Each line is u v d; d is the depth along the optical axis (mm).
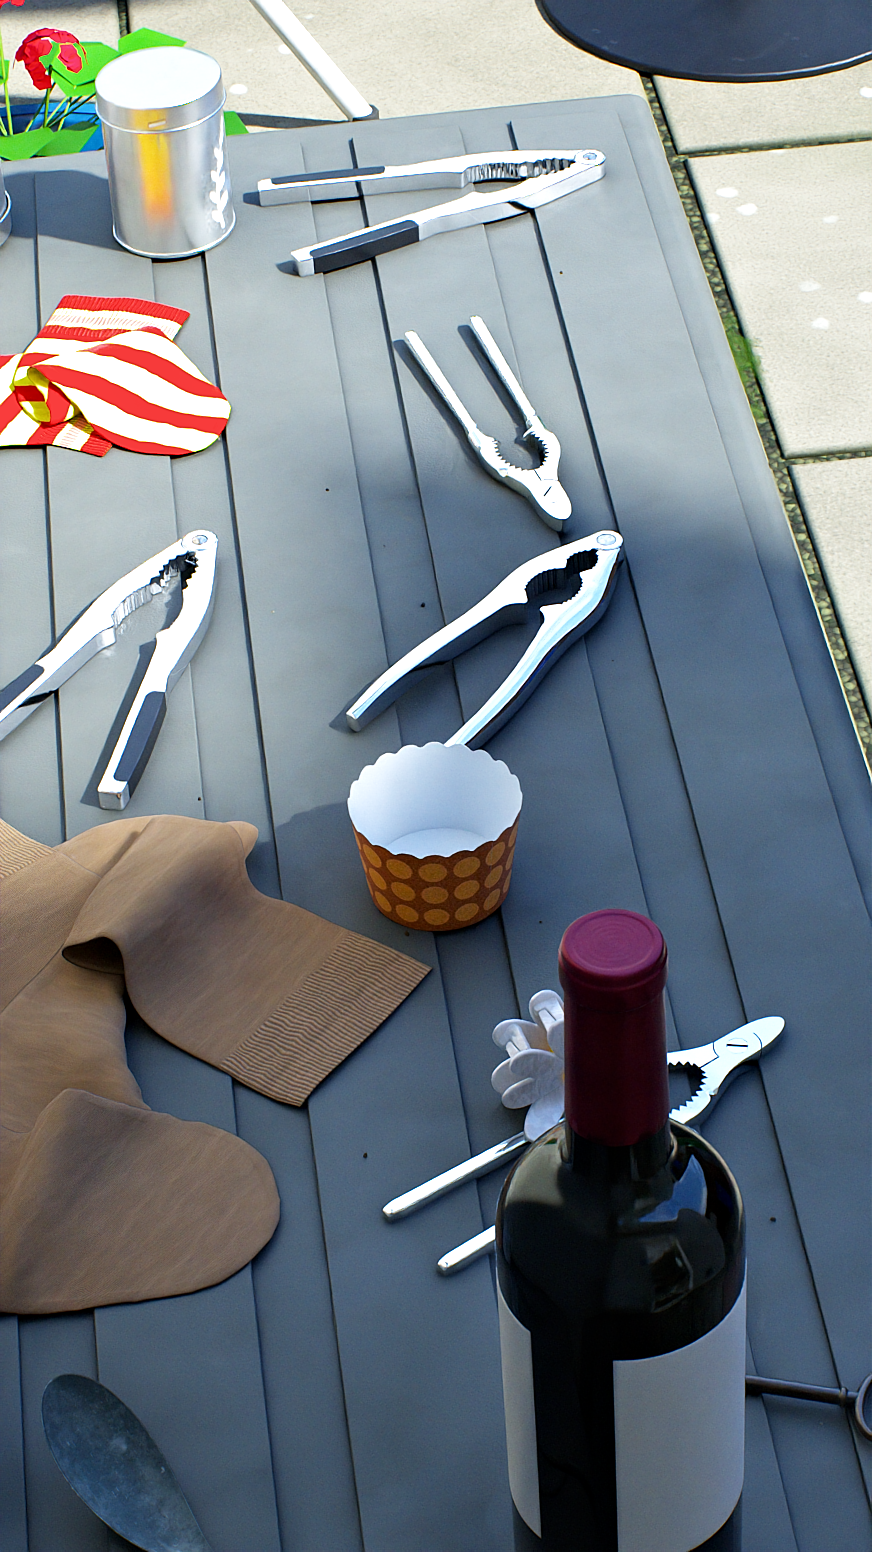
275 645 1590
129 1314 1293
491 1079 1349
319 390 1743
